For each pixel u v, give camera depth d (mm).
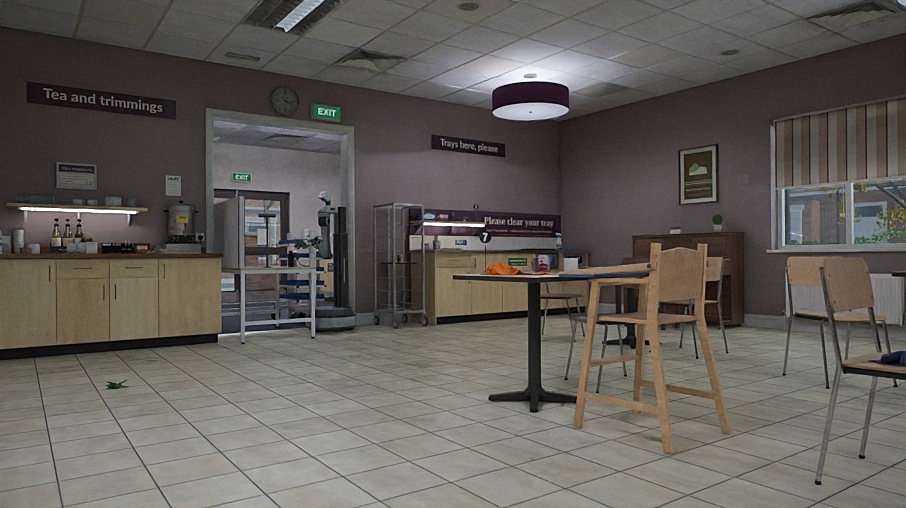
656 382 2703
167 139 6492
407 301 8170
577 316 4113
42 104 5858
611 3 5264
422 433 2968
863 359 2332
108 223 6170
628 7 5351
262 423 3169
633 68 7086
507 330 7104
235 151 11606
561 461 2548
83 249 5685
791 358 5043
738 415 3260
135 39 6039
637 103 8614
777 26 5819
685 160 7984
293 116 7288
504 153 9152
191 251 6333
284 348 5808
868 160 6311
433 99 8417
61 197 5943
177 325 5975
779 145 7049
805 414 3271
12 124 5725
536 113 7419
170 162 6507
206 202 6695
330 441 2849
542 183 9600
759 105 7203
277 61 6741
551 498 2159
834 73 6543
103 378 4402
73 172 5994
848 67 6433
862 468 2439
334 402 3619
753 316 7250
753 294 7267
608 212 9040
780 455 2605
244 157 11702
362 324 7764
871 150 6289
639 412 3315
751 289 7287
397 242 8090
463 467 2484
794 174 6911
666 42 6230
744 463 2508
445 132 8548
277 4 5258
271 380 4286
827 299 2259
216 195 11475
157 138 6436
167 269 5928
